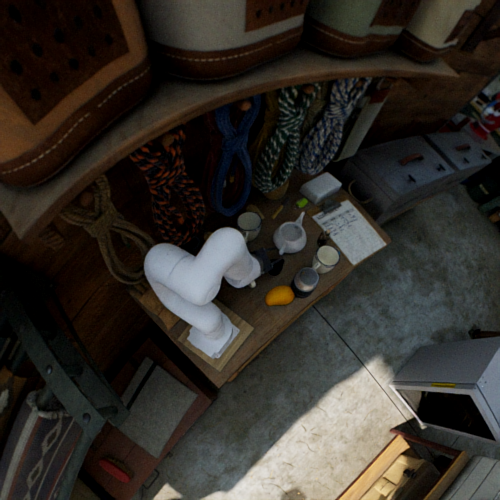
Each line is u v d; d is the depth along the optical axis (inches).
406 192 30.10
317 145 17.77
